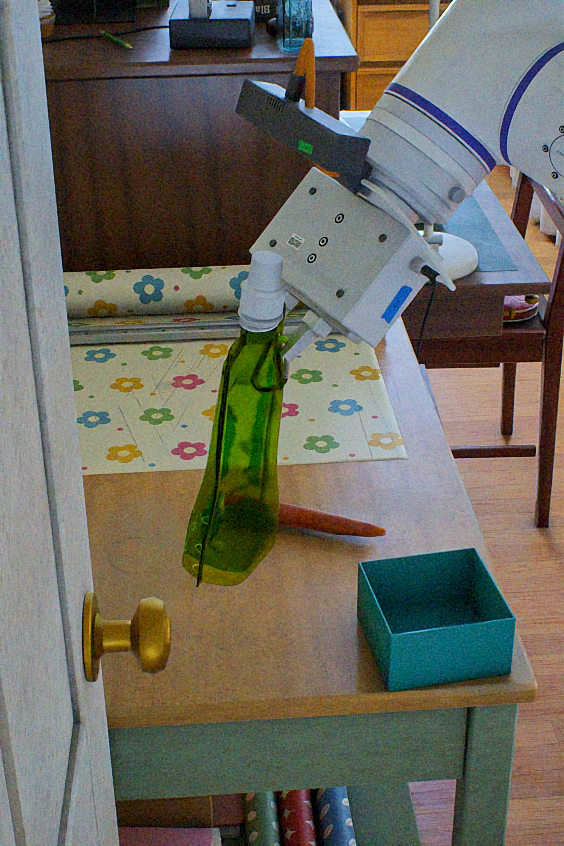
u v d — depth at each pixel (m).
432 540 1.341
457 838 1.268
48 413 0.796
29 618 0.708
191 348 1.730
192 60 1.753
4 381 0.655
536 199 4.186
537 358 2.536
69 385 0.884
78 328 1.748
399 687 1.141
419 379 1.647
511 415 3.034
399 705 1.144
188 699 1.135
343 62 1.765
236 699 1.135
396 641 1.116
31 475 0.731
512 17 0.949
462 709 1.181
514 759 2.143
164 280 1.779
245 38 1.797
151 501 1.410
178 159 1.824
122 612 1.242
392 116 0.971
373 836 1.752
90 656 0.909
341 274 0.978
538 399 3.211
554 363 2.535
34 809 0.702
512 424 3.047
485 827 1.240
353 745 1.191
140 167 1.825
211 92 1.783
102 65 1.745
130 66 1.746
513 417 3.040
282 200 1.864
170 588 1.275
